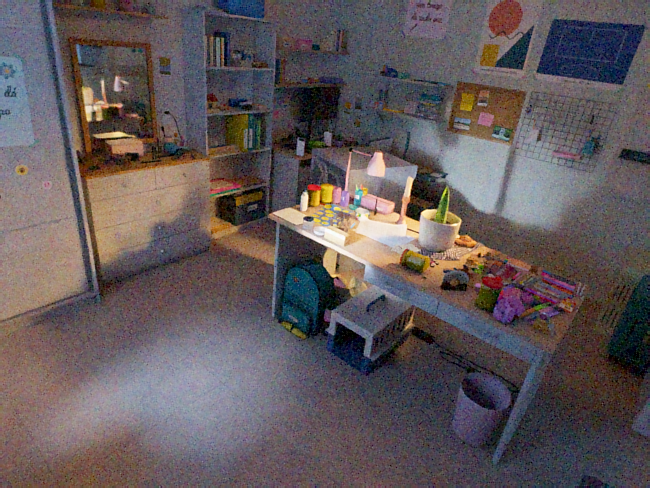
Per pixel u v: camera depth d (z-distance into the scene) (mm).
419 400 2269
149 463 1795
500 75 3436
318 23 4086
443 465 1929
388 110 3990
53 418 1944
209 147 3418
